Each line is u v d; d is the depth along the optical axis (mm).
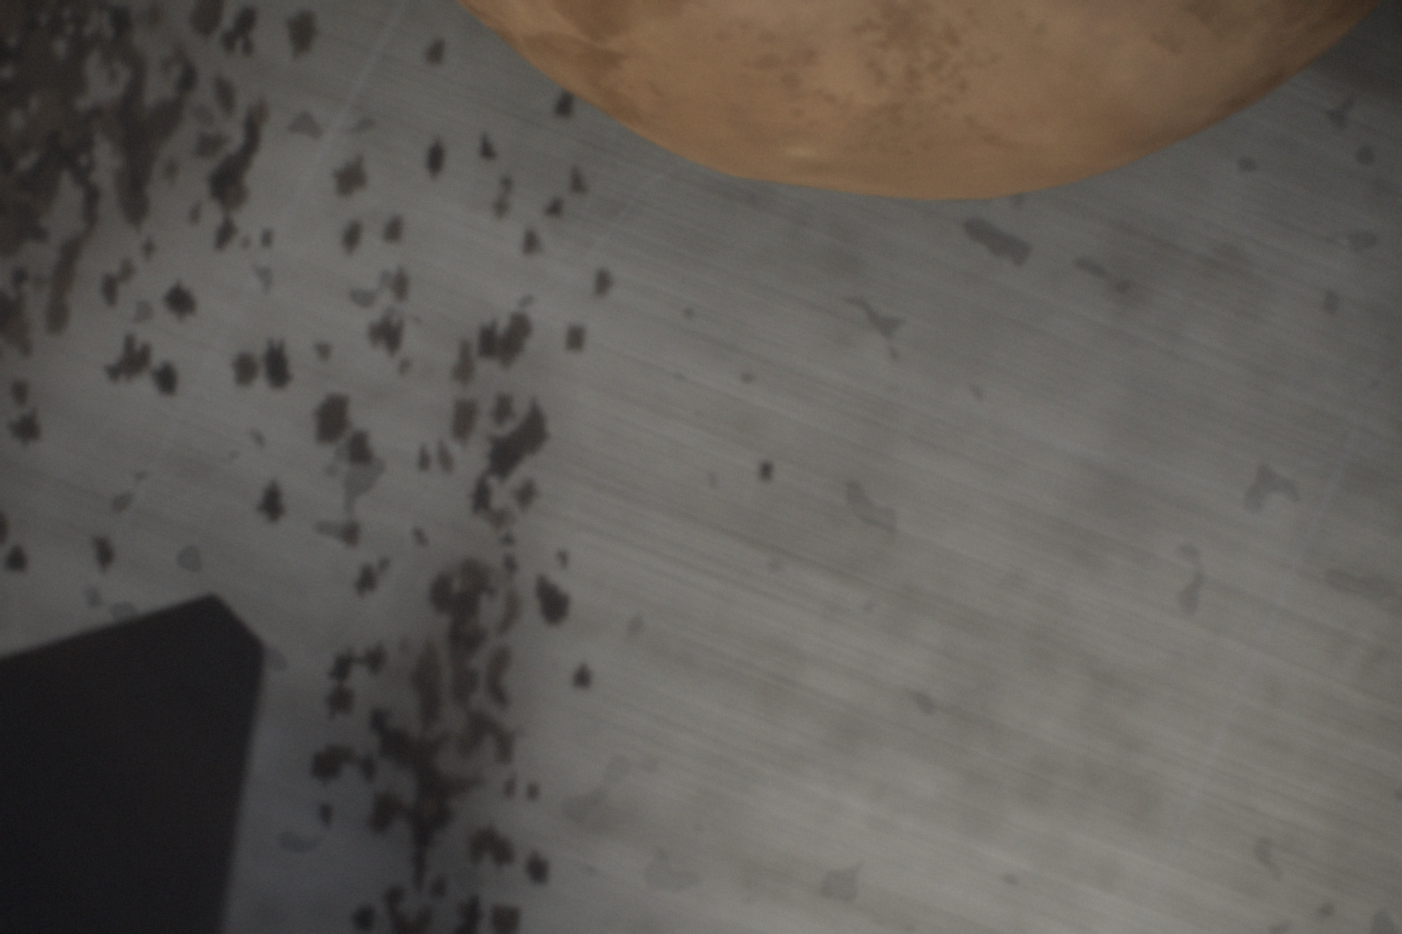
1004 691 269
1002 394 269
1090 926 269
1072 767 269
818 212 269
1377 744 268
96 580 271
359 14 270
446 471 270
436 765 270
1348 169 268
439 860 271
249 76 271
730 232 269
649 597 270
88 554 271
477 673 270
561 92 270
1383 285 268
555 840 270
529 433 270
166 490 271
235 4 270
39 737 60
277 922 271
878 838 270
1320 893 268
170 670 68
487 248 270
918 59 222
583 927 270
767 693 270
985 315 269
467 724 270
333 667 270
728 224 269
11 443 272
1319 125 268
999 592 269
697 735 270
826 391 269
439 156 270
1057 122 228
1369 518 268
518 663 270
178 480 271
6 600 272
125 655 66
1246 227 268
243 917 271
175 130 270
